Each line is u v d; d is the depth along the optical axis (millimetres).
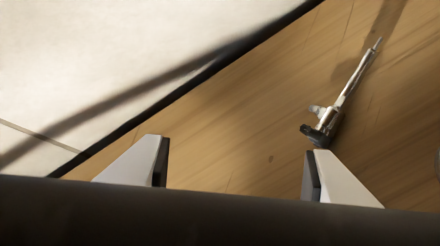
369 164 433
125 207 123
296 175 458
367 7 462
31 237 117
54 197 123
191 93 522
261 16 498
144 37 500
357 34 461
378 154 432
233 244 119
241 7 491
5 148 559
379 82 444
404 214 128
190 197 127
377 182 428
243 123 491
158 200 125
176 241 118
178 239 119
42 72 511
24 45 494
